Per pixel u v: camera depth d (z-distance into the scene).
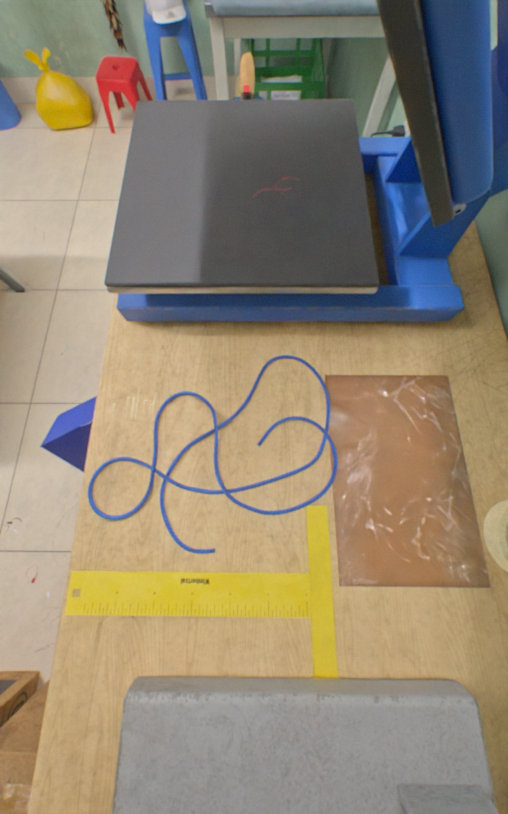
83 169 1.650
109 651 0.351
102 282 1.428
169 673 0.344
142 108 0.475
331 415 0.432
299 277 0.377
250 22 0.717
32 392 1.267
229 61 1.632
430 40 0.169
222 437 0.424
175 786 0.282
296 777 0.283
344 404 0.437
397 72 0.178
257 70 1.573
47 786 0.316
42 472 1.168
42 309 1.387
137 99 1.583
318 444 0.420
